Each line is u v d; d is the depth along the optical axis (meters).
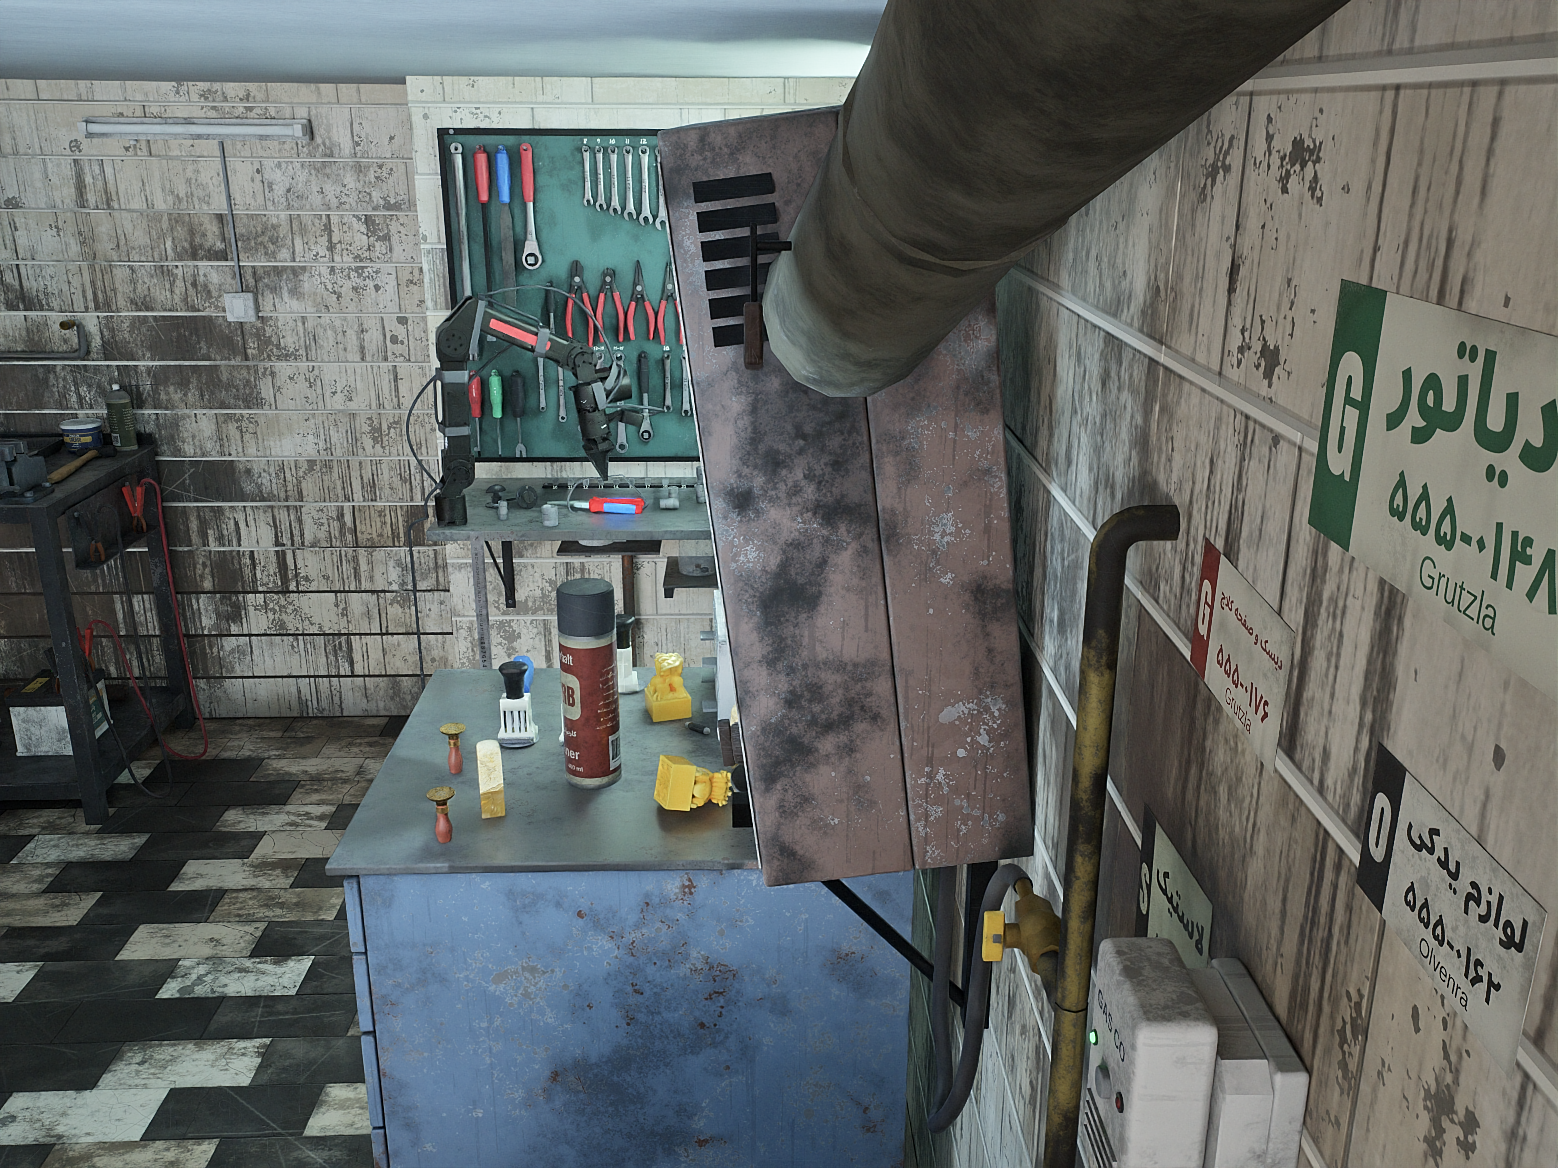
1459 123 0.450
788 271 0.811
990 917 0.922
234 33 1.309
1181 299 0.732
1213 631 0.682
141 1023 2.902
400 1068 1.493
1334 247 0.543
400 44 1.487
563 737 1.646
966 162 0.488
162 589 4.122
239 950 3.149
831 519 1.021
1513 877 0.421
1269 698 0.610
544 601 3.186
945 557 1.033
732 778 1.483
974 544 1.030
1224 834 0.672
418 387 4.018
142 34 1.350
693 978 1.466
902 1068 1.510
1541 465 0.403
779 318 0.863
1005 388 1.226
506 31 1.230
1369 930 0.517
